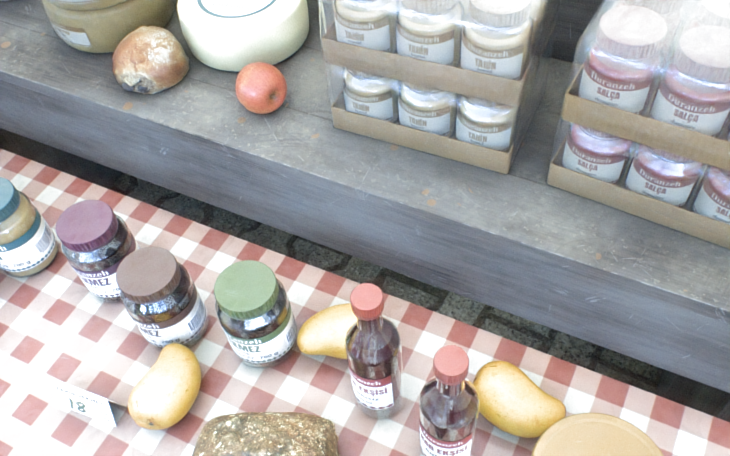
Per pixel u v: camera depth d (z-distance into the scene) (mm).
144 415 837
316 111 934
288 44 974
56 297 1007
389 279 1873
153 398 838
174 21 1070
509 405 807
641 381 1660
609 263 764
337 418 872
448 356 651
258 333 848
